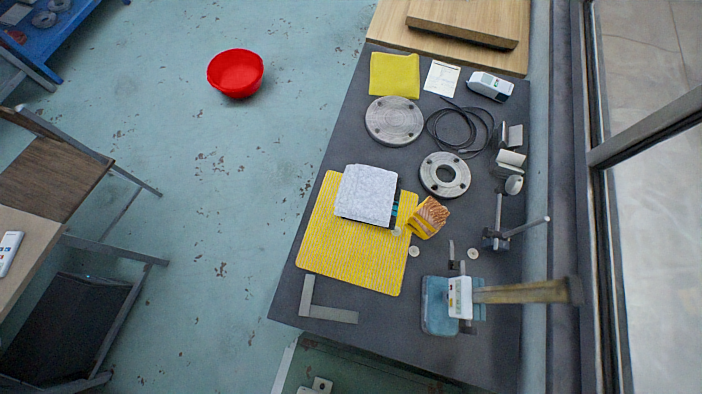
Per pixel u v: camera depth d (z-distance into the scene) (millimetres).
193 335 1486
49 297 1207
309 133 1975
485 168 899
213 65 2032
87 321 1267
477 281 560
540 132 923
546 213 783
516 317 737
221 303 1548
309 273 762
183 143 1913
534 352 685
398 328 718
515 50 1154
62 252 1622
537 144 921
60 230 941
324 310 723
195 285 1578
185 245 1659
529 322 731
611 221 719
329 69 2199
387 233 806
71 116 1965
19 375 1100
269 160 1886
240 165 1865
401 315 730
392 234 803
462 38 1142
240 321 1518
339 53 2265
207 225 1708
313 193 849
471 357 699
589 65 856
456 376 683
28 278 885
